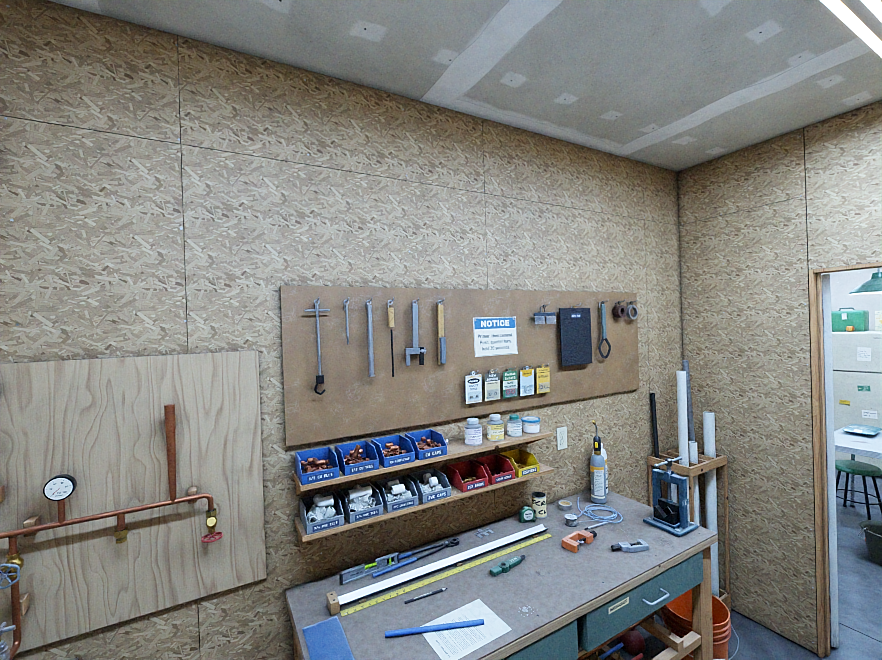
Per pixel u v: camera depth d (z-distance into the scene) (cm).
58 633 113.6
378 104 165.0
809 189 208.5
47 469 113.0
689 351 264.6
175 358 128.3
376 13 125.2
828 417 214.0
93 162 120.2
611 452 232.6
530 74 158.5
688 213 262.3
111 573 119.7
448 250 180.5
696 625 171.3
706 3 125.2
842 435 350.9
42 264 114.4
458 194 183.5
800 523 216.0
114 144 122.7
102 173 121.3
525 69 155.3
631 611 144.7
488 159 192.0
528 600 134.8
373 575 149.5
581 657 154.6
